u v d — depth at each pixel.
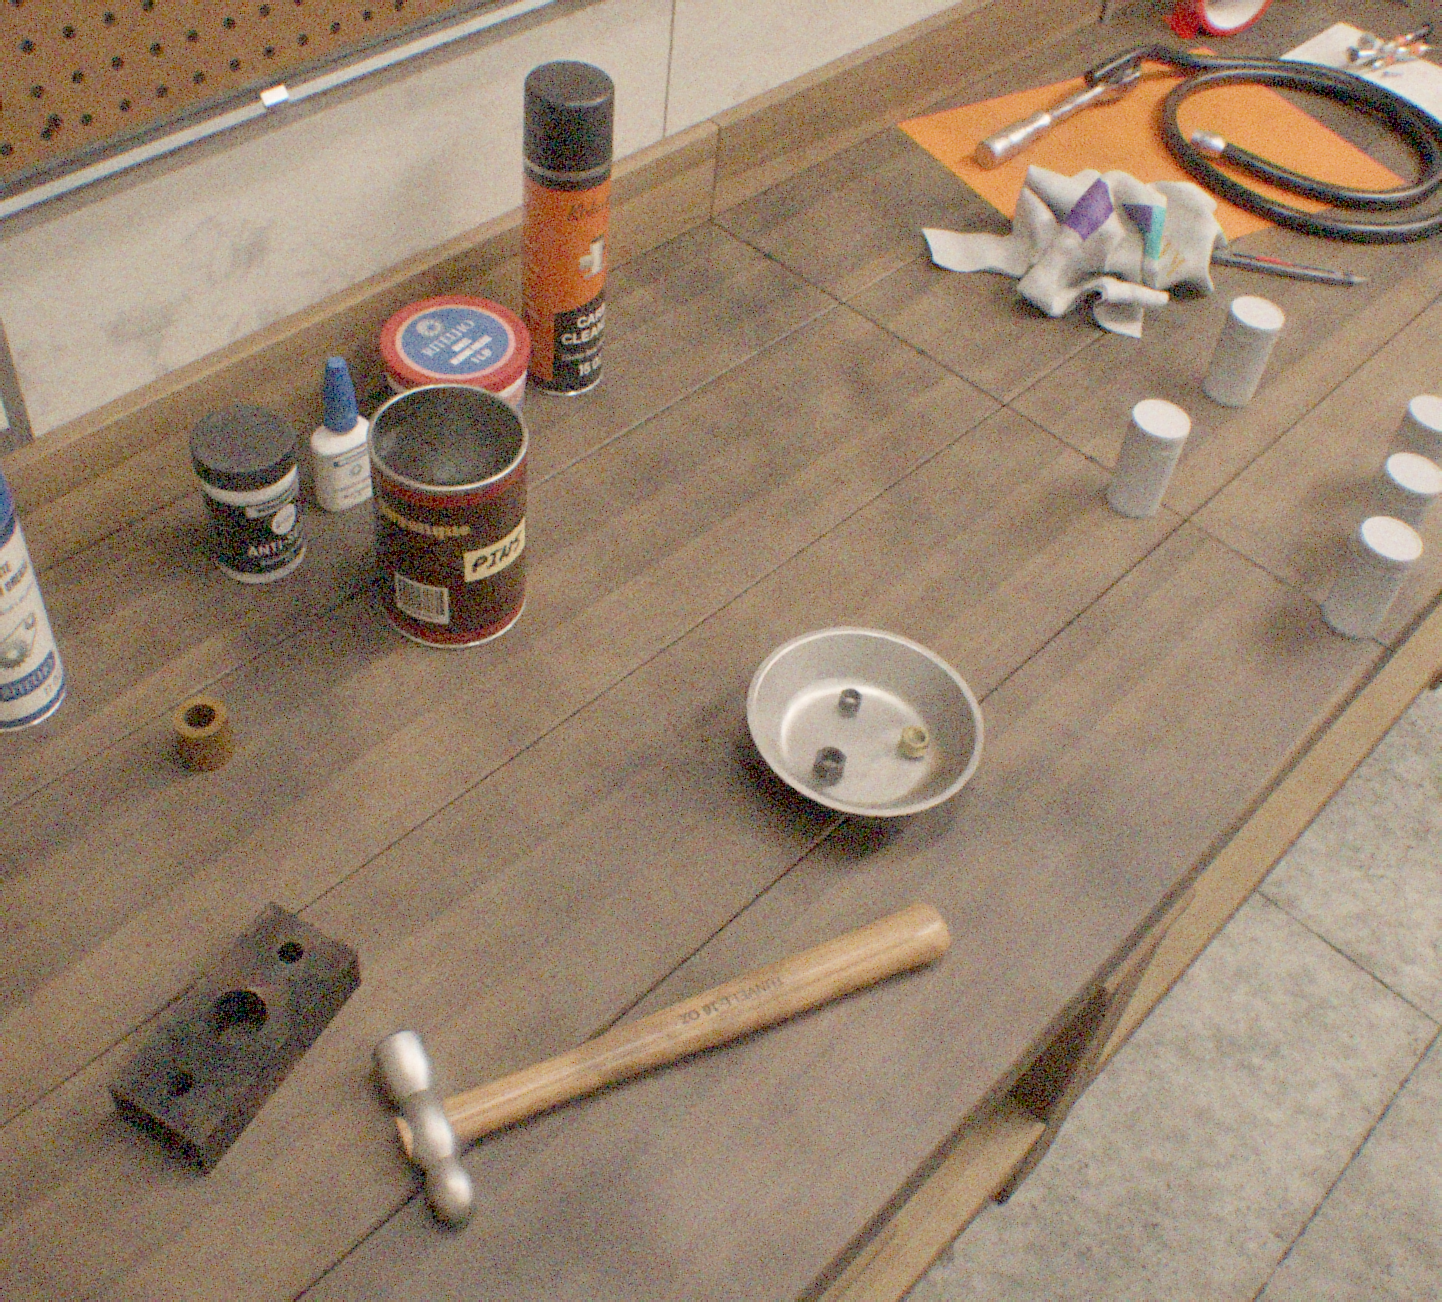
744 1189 0.811
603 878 0.930
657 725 1.011
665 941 0.905
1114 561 1.150
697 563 1.112
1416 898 2.134
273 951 0.842
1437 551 1.189
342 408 1.060
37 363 0.980
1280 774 1.046
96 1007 0.847
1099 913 0.943
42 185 0.894
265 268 1.076
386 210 1.130
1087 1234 1.780
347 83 1.014
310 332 1.115
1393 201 1.508
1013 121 1.568
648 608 1.079
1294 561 1.167
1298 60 1.710
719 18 1.284
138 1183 0.785
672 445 1.194
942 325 1.326
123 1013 0.846
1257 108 1.634
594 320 1.182
